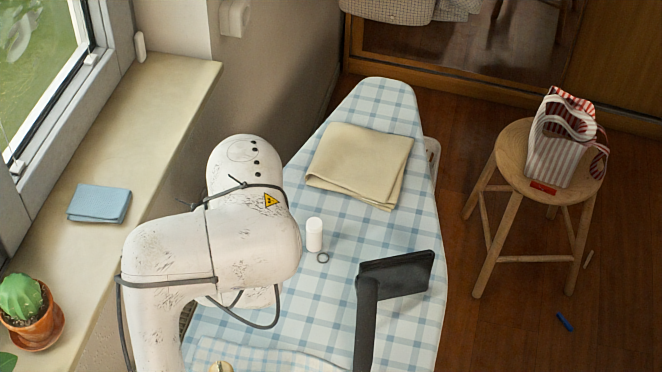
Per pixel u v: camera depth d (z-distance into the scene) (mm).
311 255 1190
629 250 2315
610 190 2481
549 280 2232
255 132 1785
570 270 2121
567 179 1844
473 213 2392
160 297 654
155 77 1314
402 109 1415
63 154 1122
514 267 2260
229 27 1348
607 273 2254
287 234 673
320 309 1127
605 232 2360
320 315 1120
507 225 1966
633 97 2566
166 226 664
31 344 952
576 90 2618
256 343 1085
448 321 2131
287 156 2217
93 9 1165
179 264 651
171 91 1290
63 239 1075
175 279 654
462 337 2097
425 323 1117
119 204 1106
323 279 1162
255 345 1082
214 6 1295
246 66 1585
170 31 1319
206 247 656
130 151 1195
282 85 1957
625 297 2197
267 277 678
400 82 1465
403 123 1390
